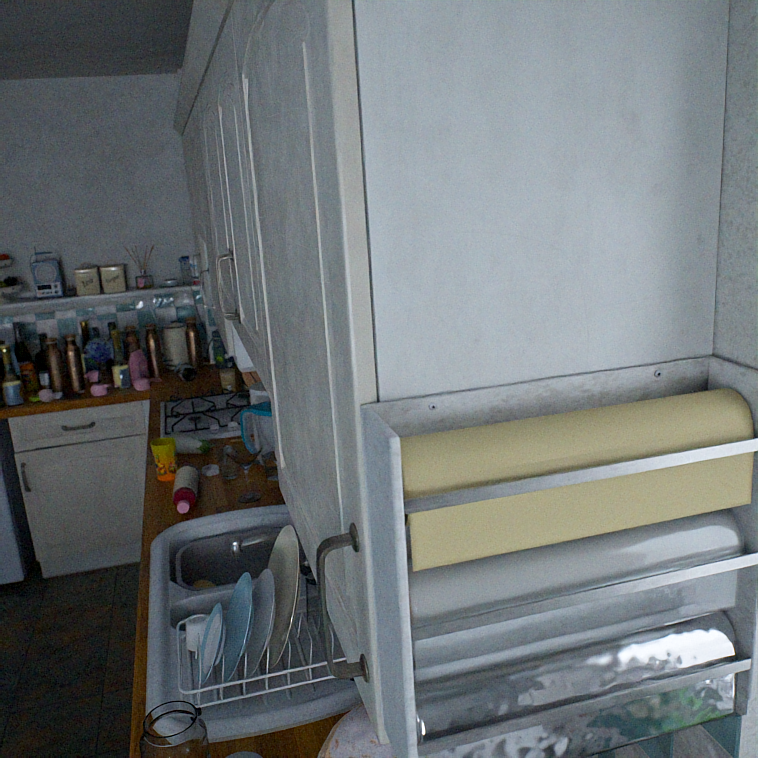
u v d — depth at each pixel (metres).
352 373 0.568
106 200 3.889
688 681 0.618
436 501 0.516
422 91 0.529
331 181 0.551
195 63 1.635
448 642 0.637
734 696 0.646
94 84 3.748
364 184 0.539
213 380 3.686
